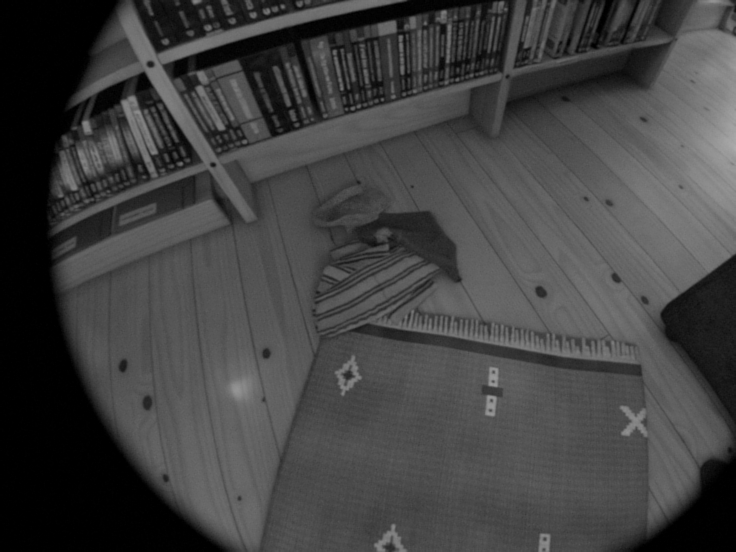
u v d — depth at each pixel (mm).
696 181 962
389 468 556
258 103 645
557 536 489
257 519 502
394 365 659
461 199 911
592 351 679
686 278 774
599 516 503
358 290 720
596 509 510
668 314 647
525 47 839
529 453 569
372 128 991
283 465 552
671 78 1301
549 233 849
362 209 852
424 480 546
